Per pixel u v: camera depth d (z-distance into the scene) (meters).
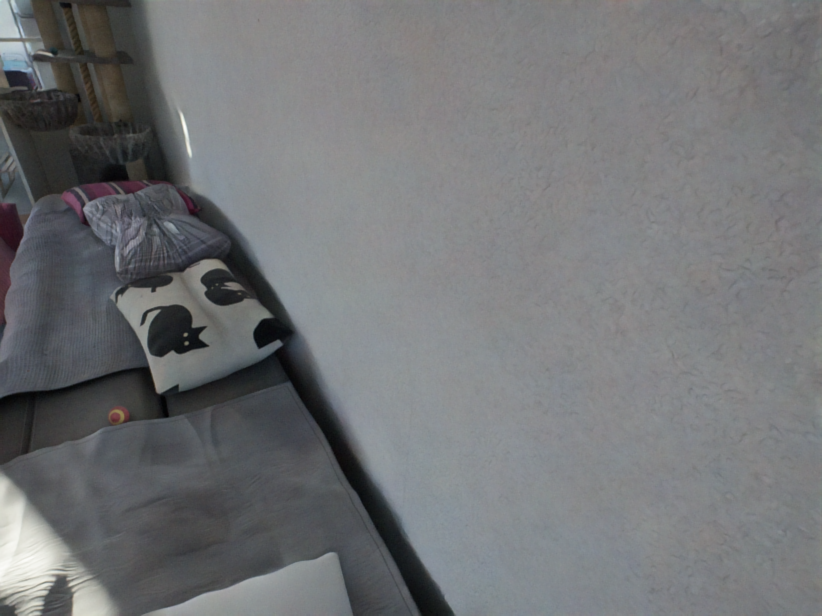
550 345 0.369
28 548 0.665
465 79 0.383
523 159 0.348
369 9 0.487
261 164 1.027
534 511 0.440
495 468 0.482
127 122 2.554
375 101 0.521
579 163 0.306
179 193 1.864
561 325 0.354
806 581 0.244
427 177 0.466
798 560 0.245
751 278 0.233
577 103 0.297
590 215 0.308
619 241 0.293
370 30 0.495
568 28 0.290
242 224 1.388
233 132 1.200
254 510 0.760
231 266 1.541
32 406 0.936
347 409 0.892
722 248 0.242
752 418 0.248
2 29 5.257
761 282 0.230
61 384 0.969
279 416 0.952
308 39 0.643
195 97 1.596
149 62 2.761
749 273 0.233
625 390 0.316
